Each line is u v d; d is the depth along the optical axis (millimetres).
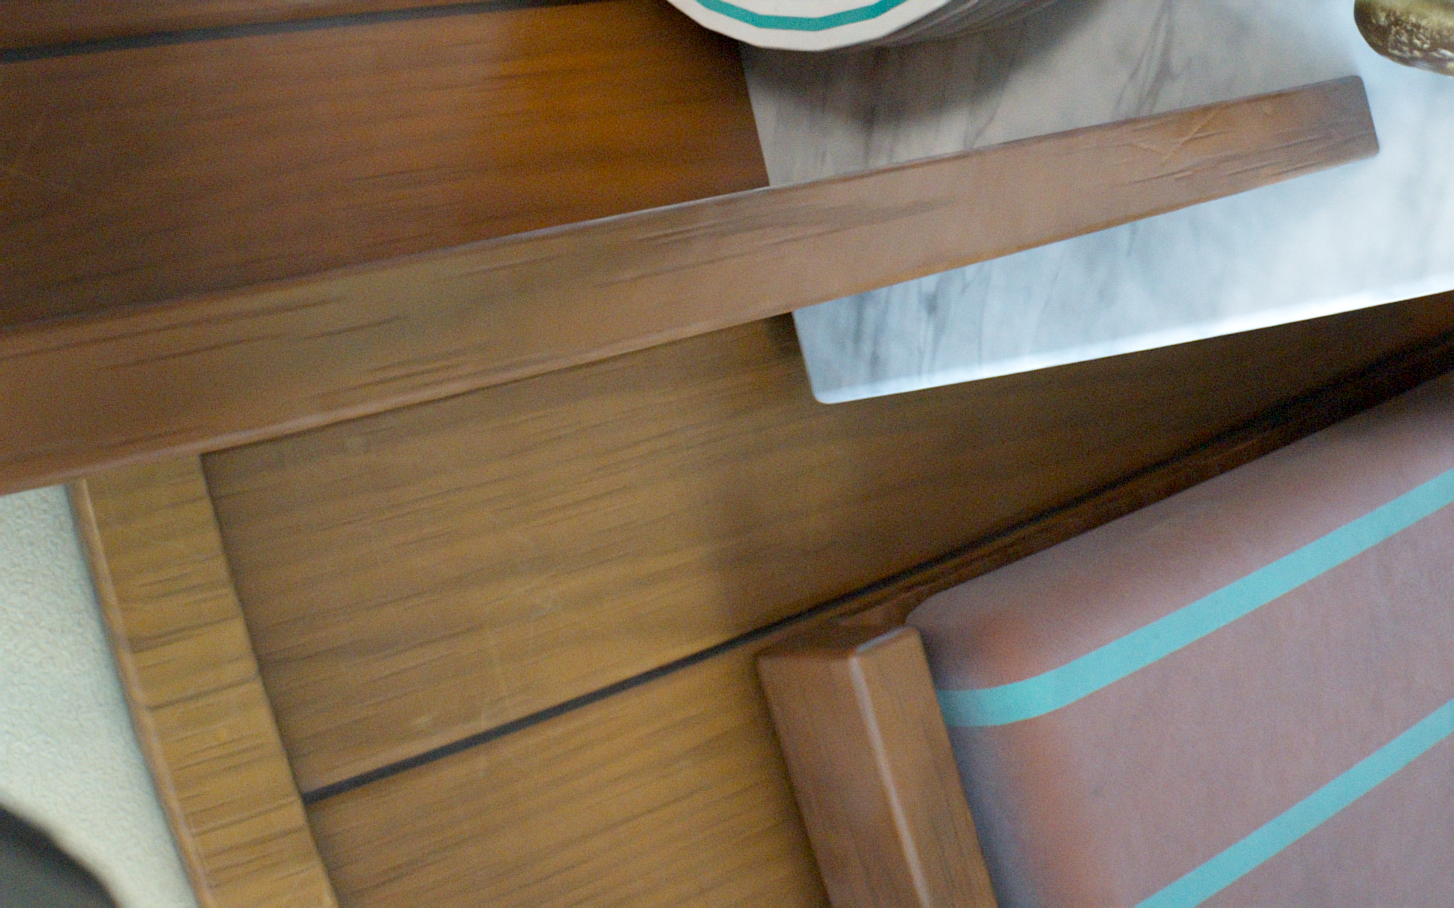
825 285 291
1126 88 480
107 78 399
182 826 372
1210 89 464
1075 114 491
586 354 253
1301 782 600
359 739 432
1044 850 526
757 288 280
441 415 481
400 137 466
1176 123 374
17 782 350
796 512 573
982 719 531
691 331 269
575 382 520
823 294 291
